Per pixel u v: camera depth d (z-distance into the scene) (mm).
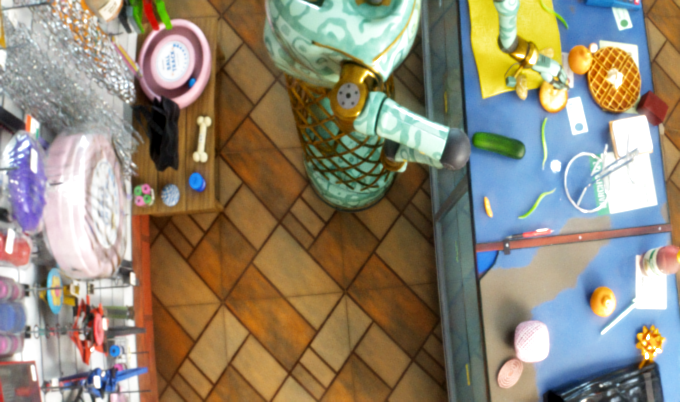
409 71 2537
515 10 1426
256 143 2266
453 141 1206
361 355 2294
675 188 2904
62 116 1173
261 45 2326
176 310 2056
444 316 2279
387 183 2291
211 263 2135
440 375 2391
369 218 2388
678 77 3010
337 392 2237
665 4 3054
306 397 2191
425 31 2423
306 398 2190
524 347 1525
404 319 2376
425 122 1204
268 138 2287
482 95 1664
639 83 1828
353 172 2217
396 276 2392
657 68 2974
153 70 1874
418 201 2469
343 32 1135
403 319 2375
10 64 899
